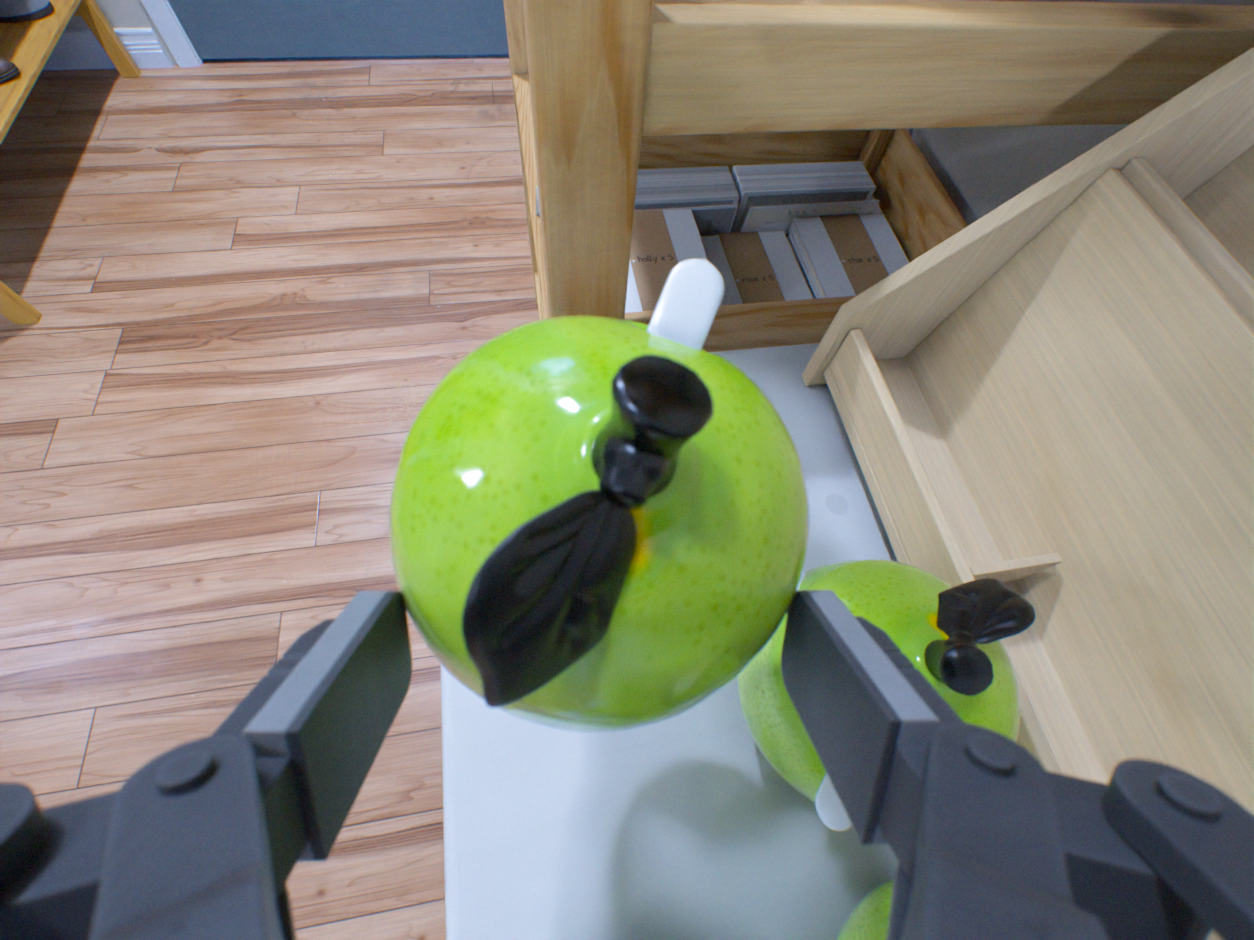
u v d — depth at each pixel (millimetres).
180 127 1501
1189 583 185
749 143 587
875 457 260
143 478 1034
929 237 552
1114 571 206
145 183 1392
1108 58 238
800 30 209
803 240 564
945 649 146
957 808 56
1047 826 55
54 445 1052
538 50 195
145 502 1014
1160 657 193
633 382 64
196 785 56
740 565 85
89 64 1582
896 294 251
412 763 855
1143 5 237
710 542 82
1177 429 187
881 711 72
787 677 107
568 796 212
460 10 1630
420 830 816
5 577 936
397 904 775
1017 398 240
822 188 577
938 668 144
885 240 573
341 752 77
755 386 103
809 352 322
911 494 237
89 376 1126
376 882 784
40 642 894
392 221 1392
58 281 1231
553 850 203
